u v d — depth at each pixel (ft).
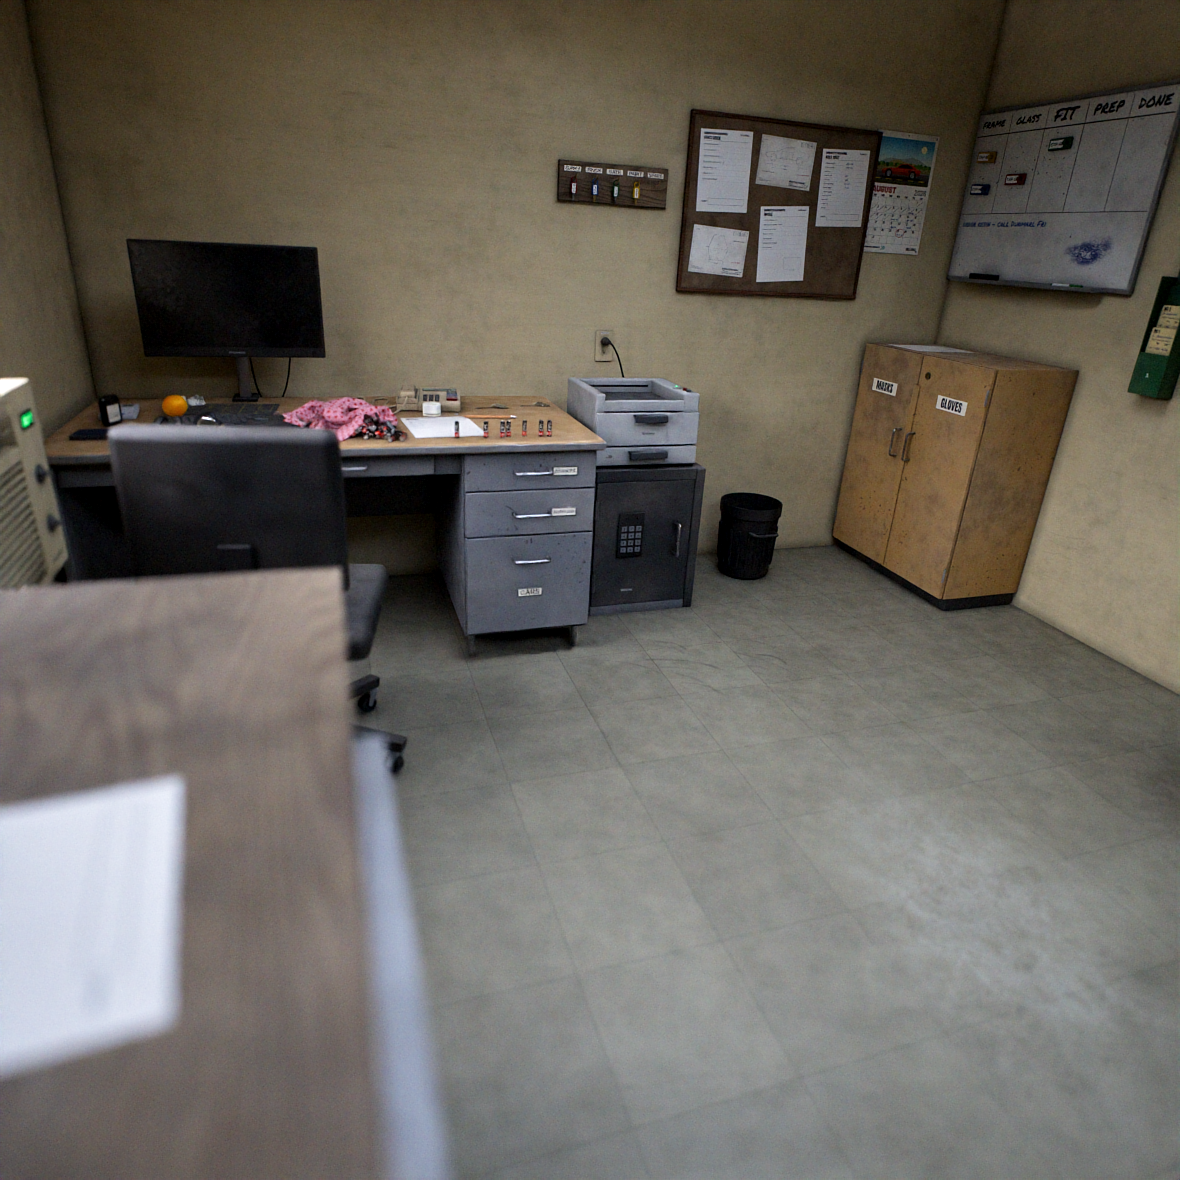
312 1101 1.239
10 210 6.625
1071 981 5.109
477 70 8.648
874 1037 4.671
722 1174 3.924
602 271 9.919
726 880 5.794
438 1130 1.317
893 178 10.602
